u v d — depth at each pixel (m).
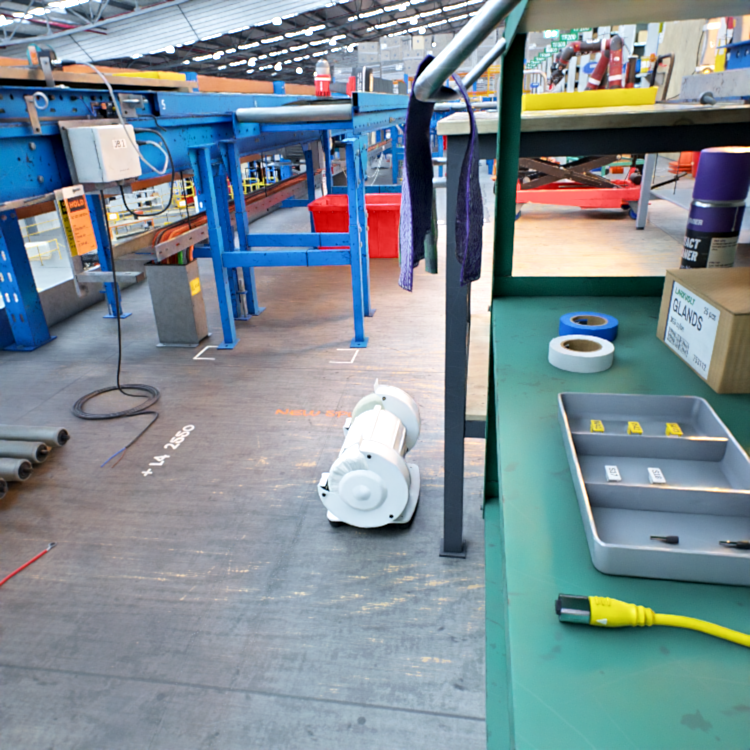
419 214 0.506
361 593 1.084
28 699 0.919
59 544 1.246
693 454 0.475
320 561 1.164
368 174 7.734
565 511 0.429
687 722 0.284
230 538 1.238
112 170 1.489
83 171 1.475
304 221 4.700
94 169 1.469
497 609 0.819
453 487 1.104
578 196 4.166
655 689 0.300
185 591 1.107
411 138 0.458
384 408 1.377
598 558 0.366
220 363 2.105
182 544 1.228
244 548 1.208
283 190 3.200
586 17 0.655
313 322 2.470
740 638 0.319
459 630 1.000
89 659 0.980
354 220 2.058
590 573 0.373
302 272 3.235
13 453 1.449
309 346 2.221
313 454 1.525
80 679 0.947
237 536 1.243
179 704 0.898
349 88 2.826
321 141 3.694
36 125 1.347
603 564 0.366
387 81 10.058
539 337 0.744
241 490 1.393
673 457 0.479
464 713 0.866
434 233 1.098
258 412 1.750
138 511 1.336
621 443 0.481
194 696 0.909
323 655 0.966
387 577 1.118
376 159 9.311
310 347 2.212
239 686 0.921
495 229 0.847
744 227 2.659
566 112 0.925
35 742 0.857
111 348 2.283
